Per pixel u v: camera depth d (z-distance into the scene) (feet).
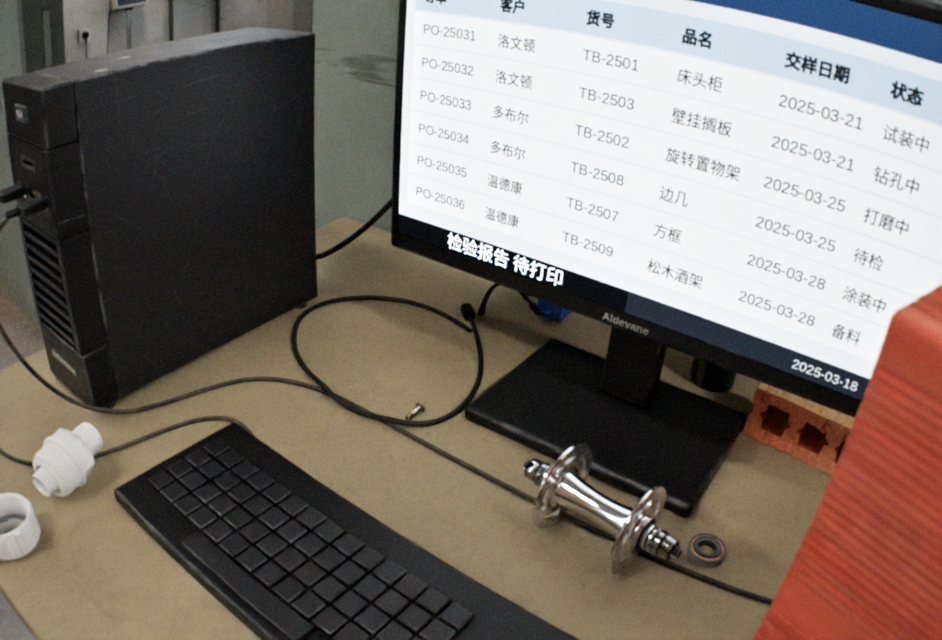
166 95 1.863
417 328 2.595
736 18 1.501
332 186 3.464
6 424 1.899
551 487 1.683
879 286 1.520
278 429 2.041
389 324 2.606
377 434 2.059
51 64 5.361
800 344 1.691
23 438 1.857
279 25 17.683
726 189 1.672
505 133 1.978
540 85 1.861
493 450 2.032
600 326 2.692
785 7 1.424
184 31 15.333
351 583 1.500
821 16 1.383
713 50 1.563
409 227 2.302
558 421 2.092
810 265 1.610
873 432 0.832
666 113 1.692
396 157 2.238
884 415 0.814
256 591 1.447
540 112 1.891
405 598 1.493
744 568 1.657
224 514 1.648
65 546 1.535
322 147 3.411
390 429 2.084
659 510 1.674
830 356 1.652
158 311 2.088
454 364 2.407
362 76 3.114
